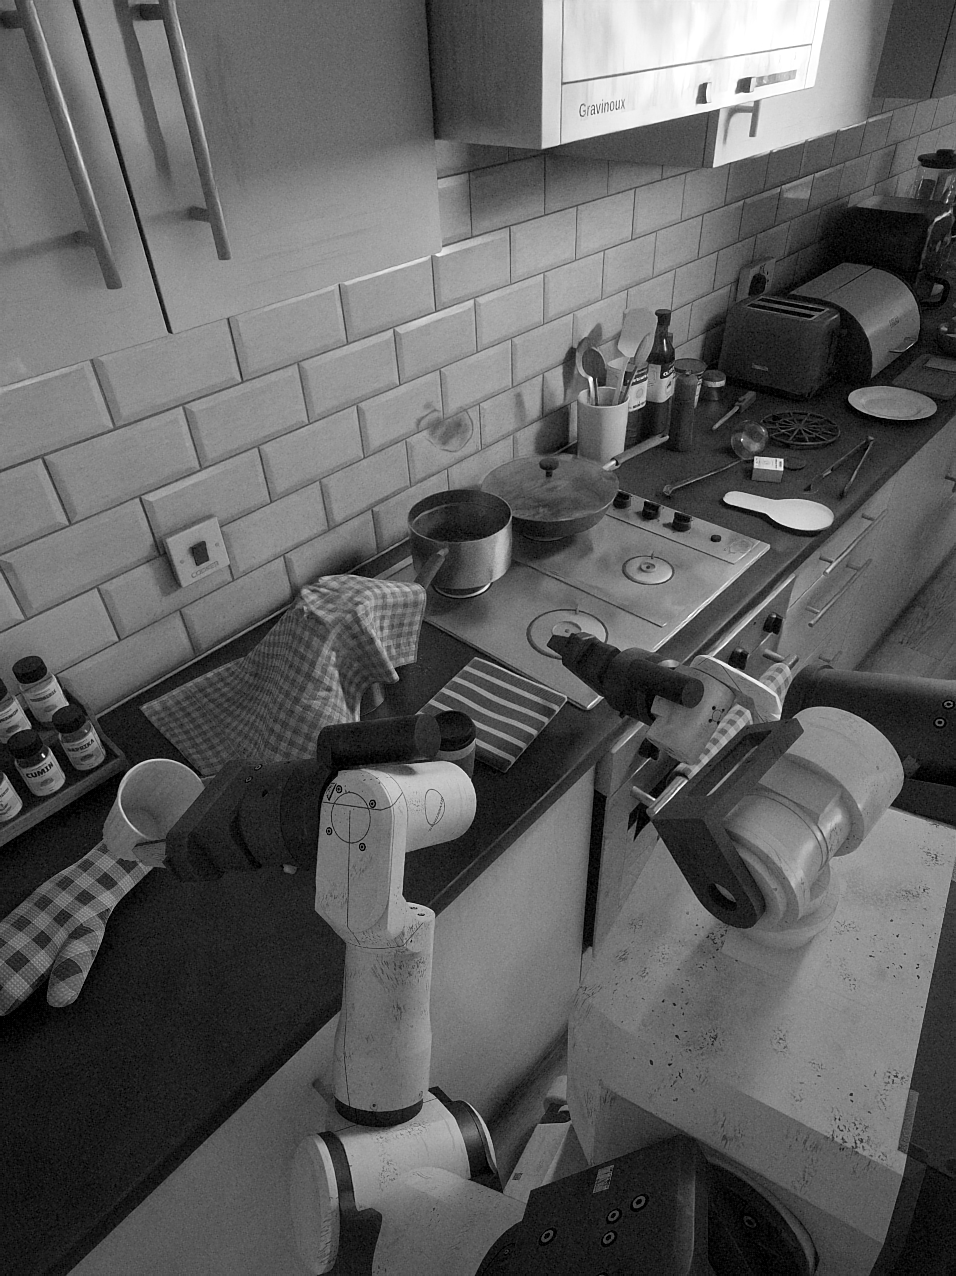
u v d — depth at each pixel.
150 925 0.928
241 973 0.878
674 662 0.980
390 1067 0.557
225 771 0.701
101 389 1.016
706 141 1.228
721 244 1.992
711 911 0.389
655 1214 0.338
